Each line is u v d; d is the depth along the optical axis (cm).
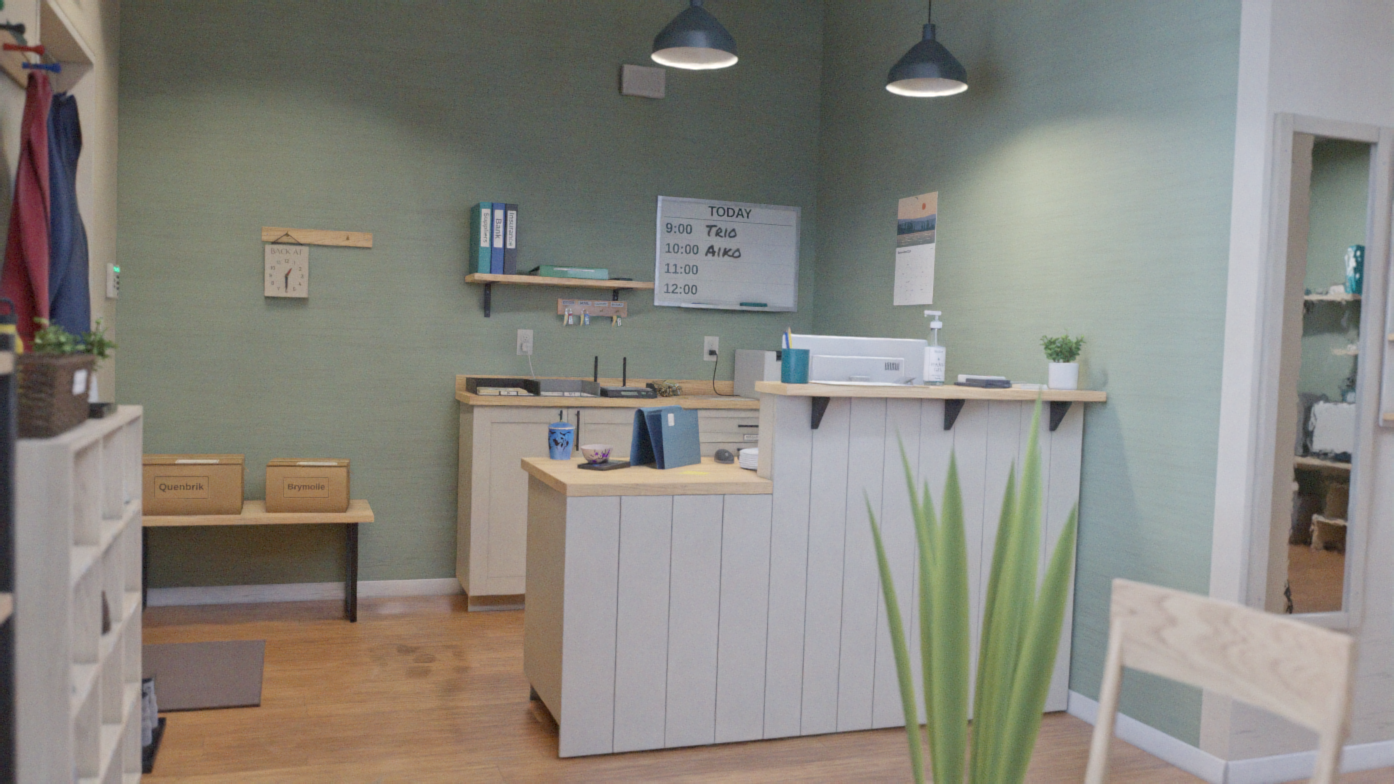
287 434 472.1
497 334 498.9
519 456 465.8
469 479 464.7
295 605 468.1
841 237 521.2
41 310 261.2
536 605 345.6
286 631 427.4
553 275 478.3
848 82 516.7
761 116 534.2
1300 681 150.9
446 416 493.6
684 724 317.6
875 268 490.3
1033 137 386.2
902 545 337.6
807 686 329.8
